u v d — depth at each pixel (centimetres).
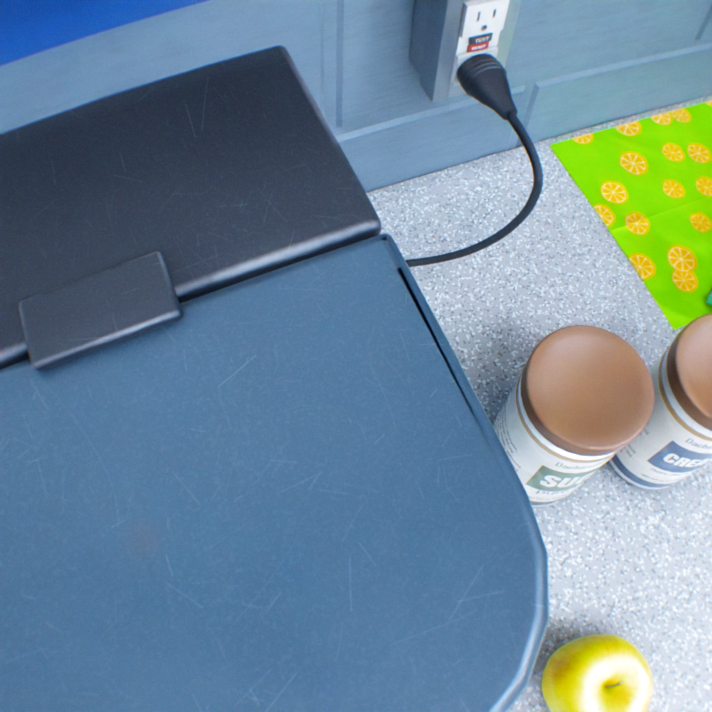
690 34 66.5
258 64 27.6
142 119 26.1
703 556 54.5
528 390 43.7
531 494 52.7
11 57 40.2
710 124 75.7
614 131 74.1
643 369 44.6
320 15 48.1
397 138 64.0
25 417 20.6
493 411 59.5
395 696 17.6
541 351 44.8
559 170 71.3
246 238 23.9
